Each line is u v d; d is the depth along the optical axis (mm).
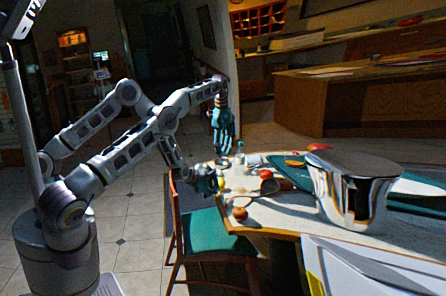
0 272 2190
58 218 864
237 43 4370
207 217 1392
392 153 2238
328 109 2667
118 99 1151
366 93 2562
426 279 659
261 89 3950
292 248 1146
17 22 854
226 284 1174
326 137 2562
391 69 2309
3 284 2024
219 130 1106
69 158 4324
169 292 1323
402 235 850
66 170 3940
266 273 1332
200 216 1436
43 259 1024
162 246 1906
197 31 4289
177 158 1120
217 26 2867
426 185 969
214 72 3608
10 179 4092
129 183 3117
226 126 1137
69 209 860
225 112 1067
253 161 1264
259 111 3645
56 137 1254
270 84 4265
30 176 1100
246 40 4269
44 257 1019
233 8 4218
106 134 4921
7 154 4487
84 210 878
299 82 2646
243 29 4054
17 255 2389
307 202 973
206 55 3980
